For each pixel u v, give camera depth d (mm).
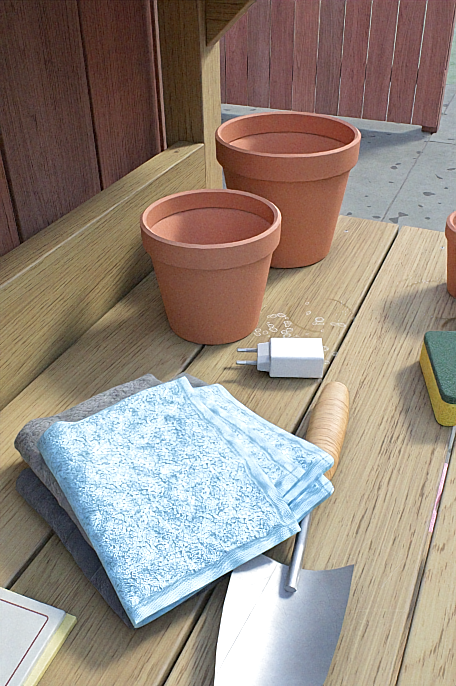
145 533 392
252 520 412
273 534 411
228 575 415
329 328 649
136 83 778
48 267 578
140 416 467
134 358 612
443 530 444
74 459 423
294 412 547
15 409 554
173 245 551
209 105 801
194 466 430
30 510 464
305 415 544
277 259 740
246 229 648
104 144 746
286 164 653
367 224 844
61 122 666
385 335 637
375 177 3194
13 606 390
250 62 3913
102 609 399
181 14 733
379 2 3448
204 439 450
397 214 2832
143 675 365
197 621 405
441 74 3521
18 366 570
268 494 425
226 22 733
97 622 392
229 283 577
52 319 601
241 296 594
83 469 418
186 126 808
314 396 582
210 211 655
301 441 469
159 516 401
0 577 418
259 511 417
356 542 438
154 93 821
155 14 779
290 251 731
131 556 382
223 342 626
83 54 679
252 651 367
